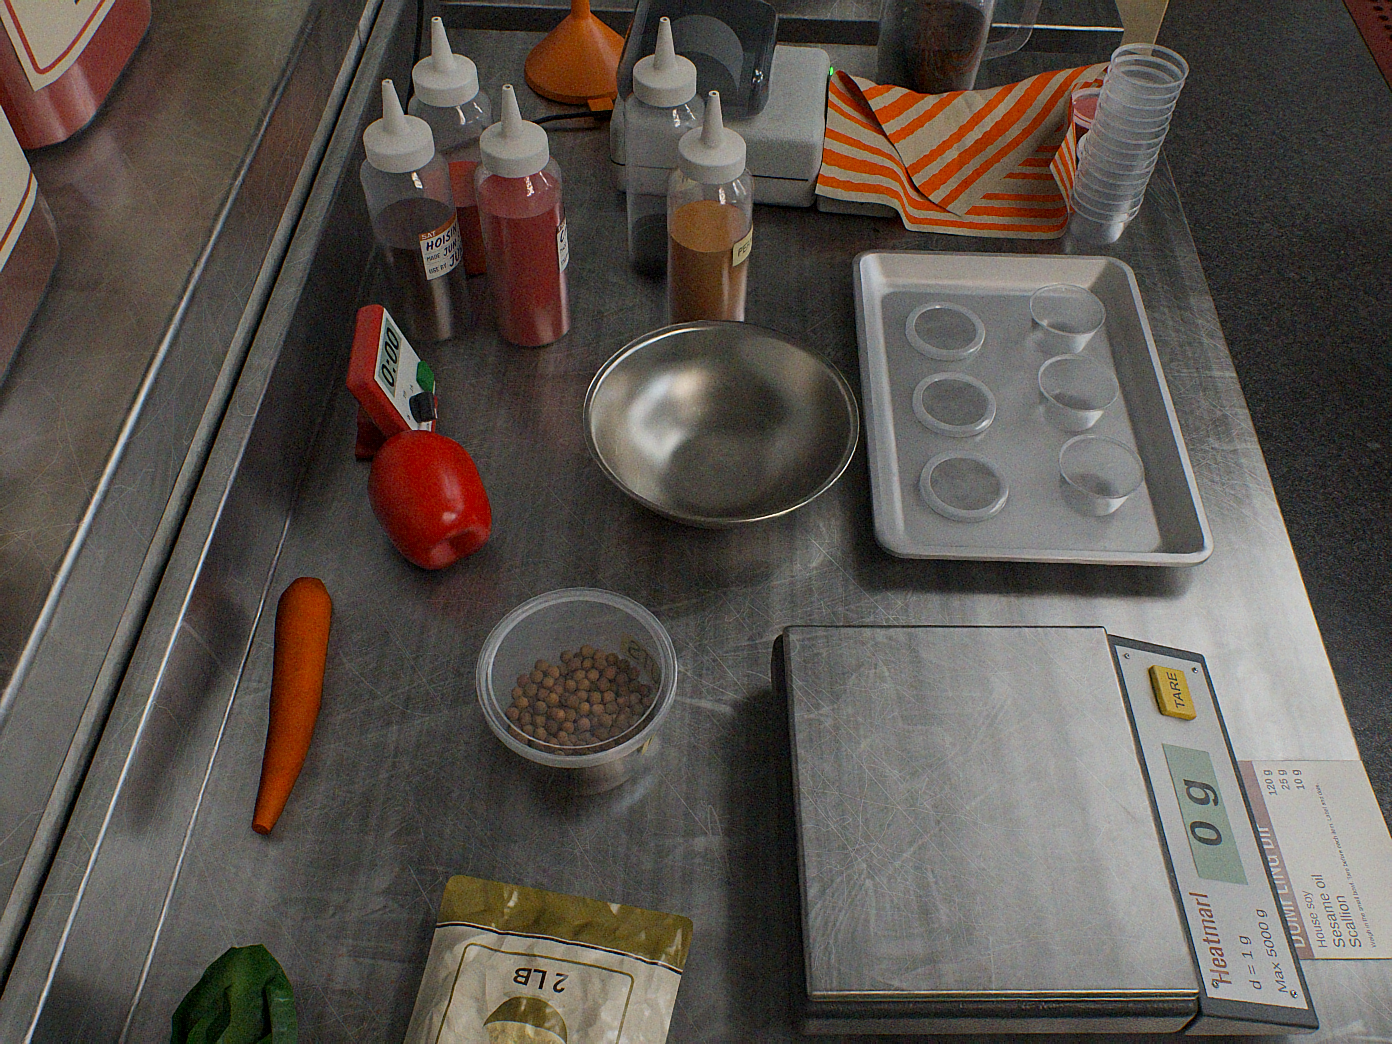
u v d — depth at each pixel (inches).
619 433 36.65
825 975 25.29
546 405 38.71
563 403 38.78
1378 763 71.10
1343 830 30.24
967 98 48.11
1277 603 34.52
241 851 29.41
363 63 43.42
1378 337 93.58
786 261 43.27
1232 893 27.77
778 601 34.23
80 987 24.78
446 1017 25.35
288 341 35.10
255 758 30.93
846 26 53.69
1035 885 26.57
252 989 25.81
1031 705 29.34
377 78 42.96
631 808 30.29
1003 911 26.20
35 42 13.05
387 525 33.60
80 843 25.34
